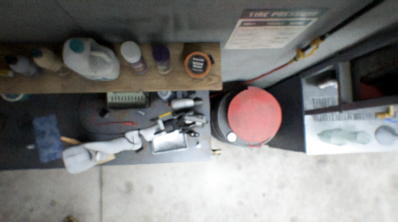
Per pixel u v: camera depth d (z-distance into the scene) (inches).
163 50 36.88
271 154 105.21
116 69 41.69
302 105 70.88
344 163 106.76
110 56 39.59
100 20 35.78
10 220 97.58
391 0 34.18
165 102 68.67
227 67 64.21
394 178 107.51
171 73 44.67
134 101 61.93
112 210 99.89
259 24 38.68
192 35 42.20
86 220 99.06
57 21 35.78
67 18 34.95
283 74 75.40
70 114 66.97
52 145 66.04
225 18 36.37
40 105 66.69
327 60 61.59
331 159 106.56
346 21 35.63
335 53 55.99
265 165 104.74
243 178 103.82
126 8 32.60
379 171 107.38
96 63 38.47
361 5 34.49
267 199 103.79
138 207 100.55
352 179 106.47
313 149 69.36
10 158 65.34
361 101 48.36
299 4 33.17
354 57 51.28
